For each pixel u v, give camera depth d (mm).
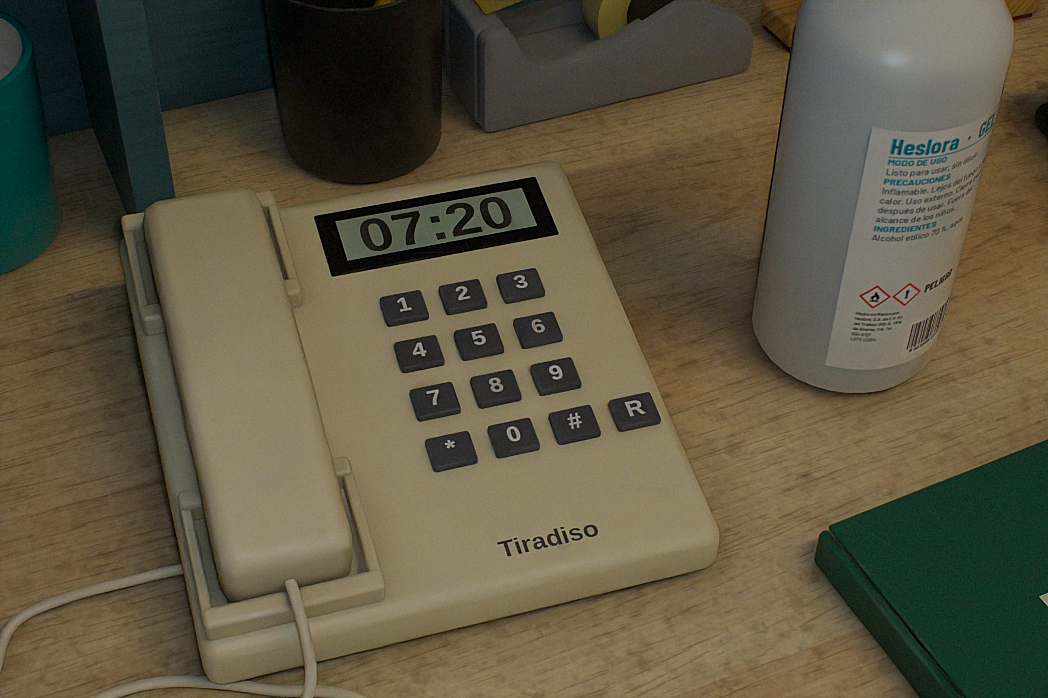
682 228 755
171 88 809
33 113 692
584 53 798
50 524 621
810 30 583
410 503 591
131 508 627
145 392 673
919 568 588
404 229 671
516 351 637
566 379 626
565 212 684
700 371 687
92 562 608
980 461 652
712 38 820
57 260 731
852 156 594
